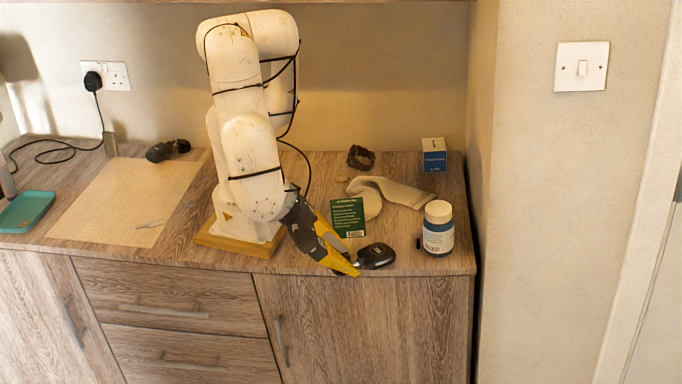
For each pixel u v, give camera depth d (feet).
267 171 2.389
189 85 4.121
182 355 3.243
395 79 4.239
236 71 2.405
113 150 3.936
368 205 3.573
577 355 3.434
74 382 3.301
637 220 2.990
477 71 3.513
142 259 2.930
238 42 2.421
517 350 3.356
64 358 3.211
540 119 2.770
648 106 2.803
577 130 2.811
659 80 2.759
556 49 2.636
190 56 4.045
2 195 3.237
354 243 3.273
